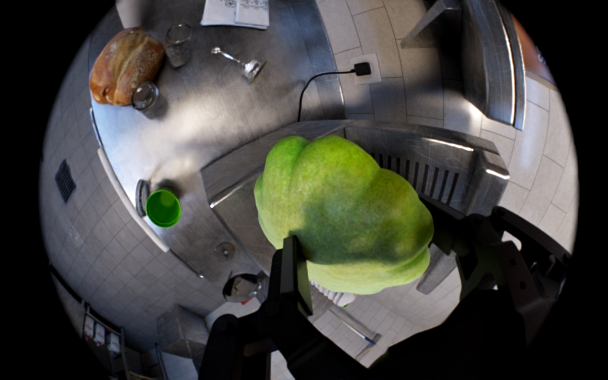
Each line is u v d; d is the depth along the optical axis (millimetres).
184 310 1046
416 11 113
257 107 365
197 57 209
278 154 79
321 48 346
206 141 309
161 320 791
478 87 63
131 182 197
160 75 169
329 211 63
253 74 276
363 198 60
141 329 596
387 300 981
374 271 65
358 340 916
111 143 134
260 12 224
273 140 303
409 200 55
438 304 525
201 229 356
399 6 127
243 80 311
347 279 75
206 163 325
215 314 1323
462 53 92
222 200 165
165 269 919
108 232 482
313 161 65
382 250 58
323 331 1069
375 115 386
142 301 700
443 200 181
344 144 64
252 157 243
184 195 305
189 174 302
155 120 205
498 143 148
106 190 455
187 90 232
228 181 186
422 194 75
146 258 775
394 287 800
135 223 689
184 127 261
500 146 146
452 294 423
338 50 324
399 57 231
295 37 339
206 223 363
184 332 757
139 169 208
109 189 478
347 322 1090
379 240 58
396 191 56
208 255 385
